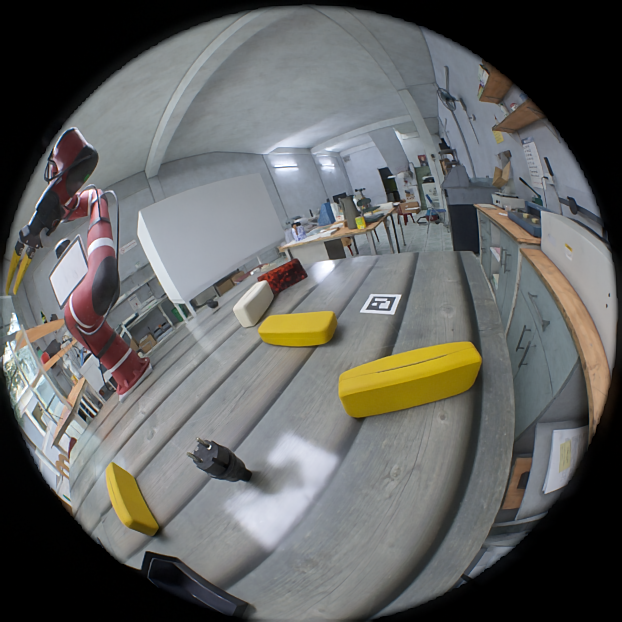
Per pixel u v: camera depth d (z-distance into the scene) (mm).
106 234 329
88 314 295
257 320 525
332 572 55
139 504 104
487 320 233
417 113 1999
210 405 309
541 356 290
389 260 577
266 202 2385
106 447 234
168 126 1377
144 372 504
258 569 61
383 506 110
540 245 369
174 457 215
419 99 2013
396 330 313
